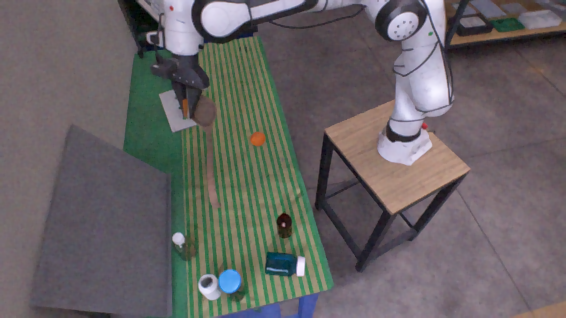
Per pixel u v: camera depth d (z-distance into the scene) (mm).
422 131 1196
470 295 1585
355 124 1341
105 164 836
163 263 861
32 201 618
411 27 694
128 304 714
